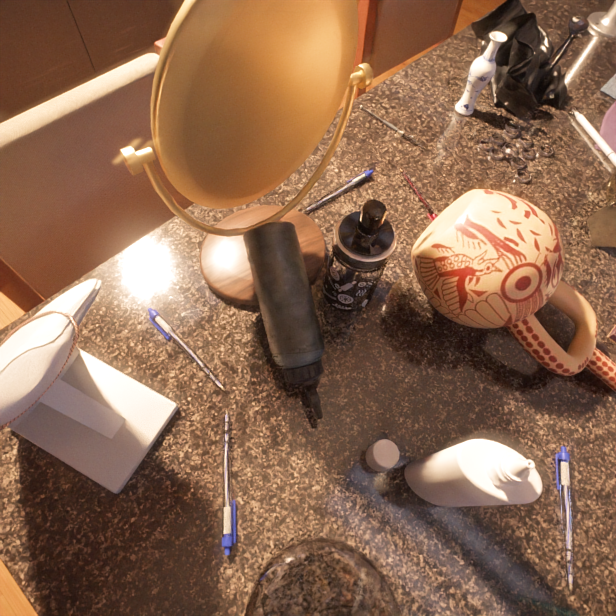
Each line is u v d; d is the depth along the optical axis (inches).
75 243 24.47
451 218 16.53
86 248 25.30
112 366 17.39
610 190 23.13
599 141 26.52
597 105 28.86
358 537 15.16
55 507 14.82
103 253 26.55
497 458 11.05
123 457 15.37
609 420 18.07
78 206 23.17
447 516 15.74
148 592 13.89
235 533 14.73
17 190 20.12
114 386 16.57
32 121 19.13
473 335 19.50
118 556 14.29
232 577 14.27
